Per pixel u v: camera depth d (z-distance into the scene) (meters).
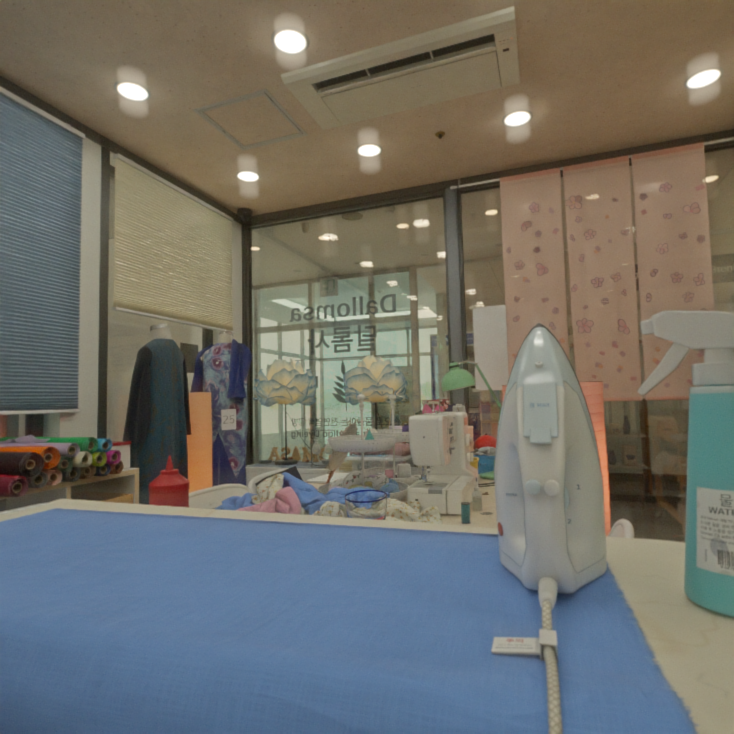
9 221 2.278
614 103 2.623
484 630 0.392
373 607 0.441
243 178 3.388
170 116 2.645
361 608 0.439
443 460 1.466
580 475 0.473
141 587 0.502
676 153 2.955
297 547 0.628
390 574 0.523
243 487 1.898
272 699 0.321
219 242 3.767
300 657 0.343
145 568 0.561
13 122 2.316
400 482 1.782
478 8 1.961
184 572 0.544
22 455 1.845
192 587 0.499
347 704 0.307
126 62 2.222
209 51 2.165
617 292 3.015
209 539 0.674
